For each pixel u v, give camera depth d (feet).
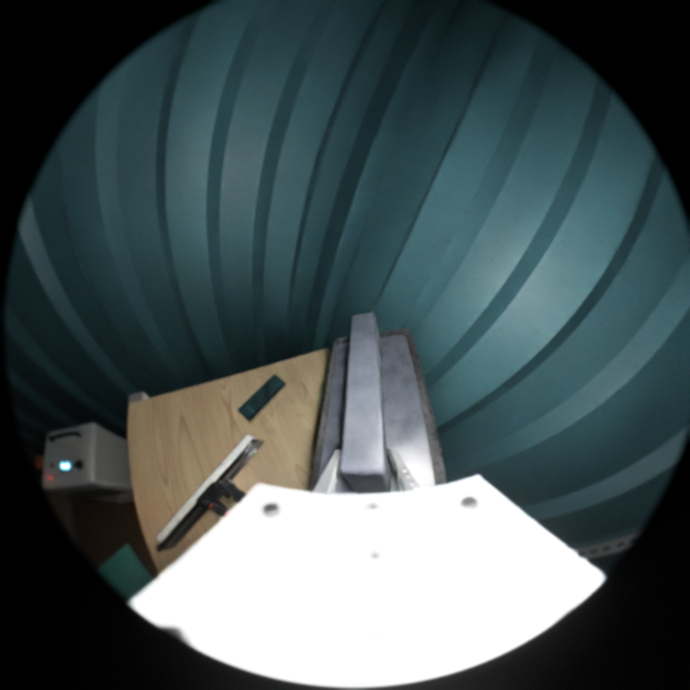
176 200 0.734
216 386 1.329
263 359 2.684
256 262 1.636
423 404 0.551
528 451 0.731
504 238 0.819
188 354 1.760
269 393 1.432
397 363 0.704
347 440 0.335
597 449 0.319
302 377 1.770
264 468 1.019
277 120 0.775
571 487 0.426
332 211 1.747
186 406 1.066
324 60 0.439
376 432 0.335
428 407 0.534
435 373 1.404
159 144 0.394
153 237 0.815
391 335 0.861
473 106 0.494
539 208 0.577
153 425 0.796
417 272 1.297
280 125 0.807
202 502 0.505
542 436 0.675
